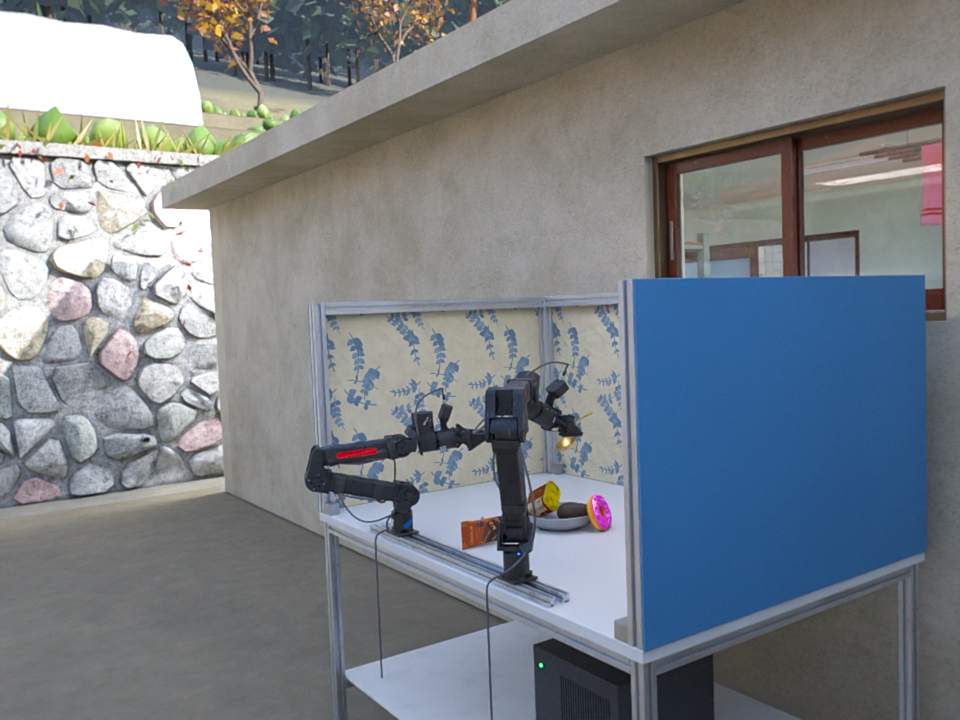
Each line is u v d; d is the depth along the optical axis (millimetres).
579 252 3317
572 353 3204
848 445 1917
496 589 1963
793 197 2630
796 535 1818
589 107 3217
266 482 6310
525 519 1959
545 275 3497
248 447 6581
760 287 1726
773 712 2456
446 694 2652
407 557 2314
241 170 5314
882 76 2282
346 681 2829
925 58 2187
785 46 2516
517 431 1845
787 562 1803
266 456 6274
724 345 1669
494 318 3182
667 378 1581
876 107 2343
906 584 2134
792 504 1807
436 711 2542
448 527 2536
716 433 1663
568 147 3329
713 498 1663
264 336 6144
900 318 2023
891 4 2249
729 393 1681
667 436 1585
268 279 6006
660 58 2914
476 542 2301
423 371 3014
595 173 3214
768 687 2721
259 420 6343
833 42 2391
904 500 2056
